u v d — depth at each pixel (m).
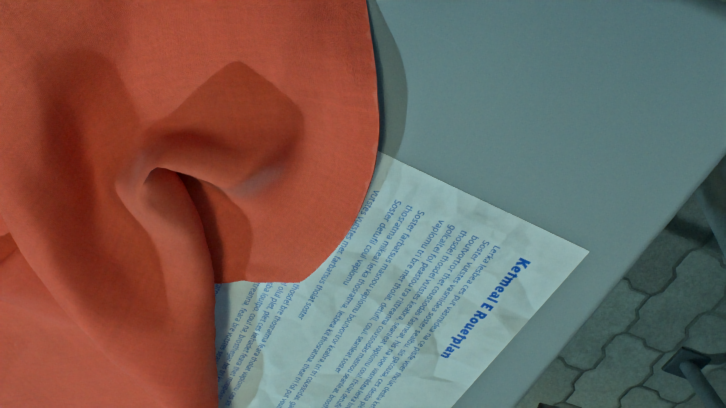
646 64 0.227
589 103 0.236
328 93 0.235
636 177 0.251
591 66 0.228
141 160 0.236
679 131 0.240
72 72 0.228
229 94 0.242
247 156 0.238
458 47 0.228
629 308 1.072
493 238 0.271
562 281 0.281
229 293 0.298
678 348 1.113
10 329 0.319
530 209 0.263
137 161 0.241
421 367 0.316
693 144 0.242
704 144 0.242
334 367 0.320
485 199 0.261
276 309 0.302
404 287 0.289
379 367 0.318
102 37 0.227
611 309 1.076
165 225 0.248
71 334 0.317
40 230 0.239
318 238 0.269
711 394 1.036
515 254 0.275
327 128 0.246
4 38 0.212
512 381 0.318
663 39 0.221
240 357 0.321
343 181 0.254
